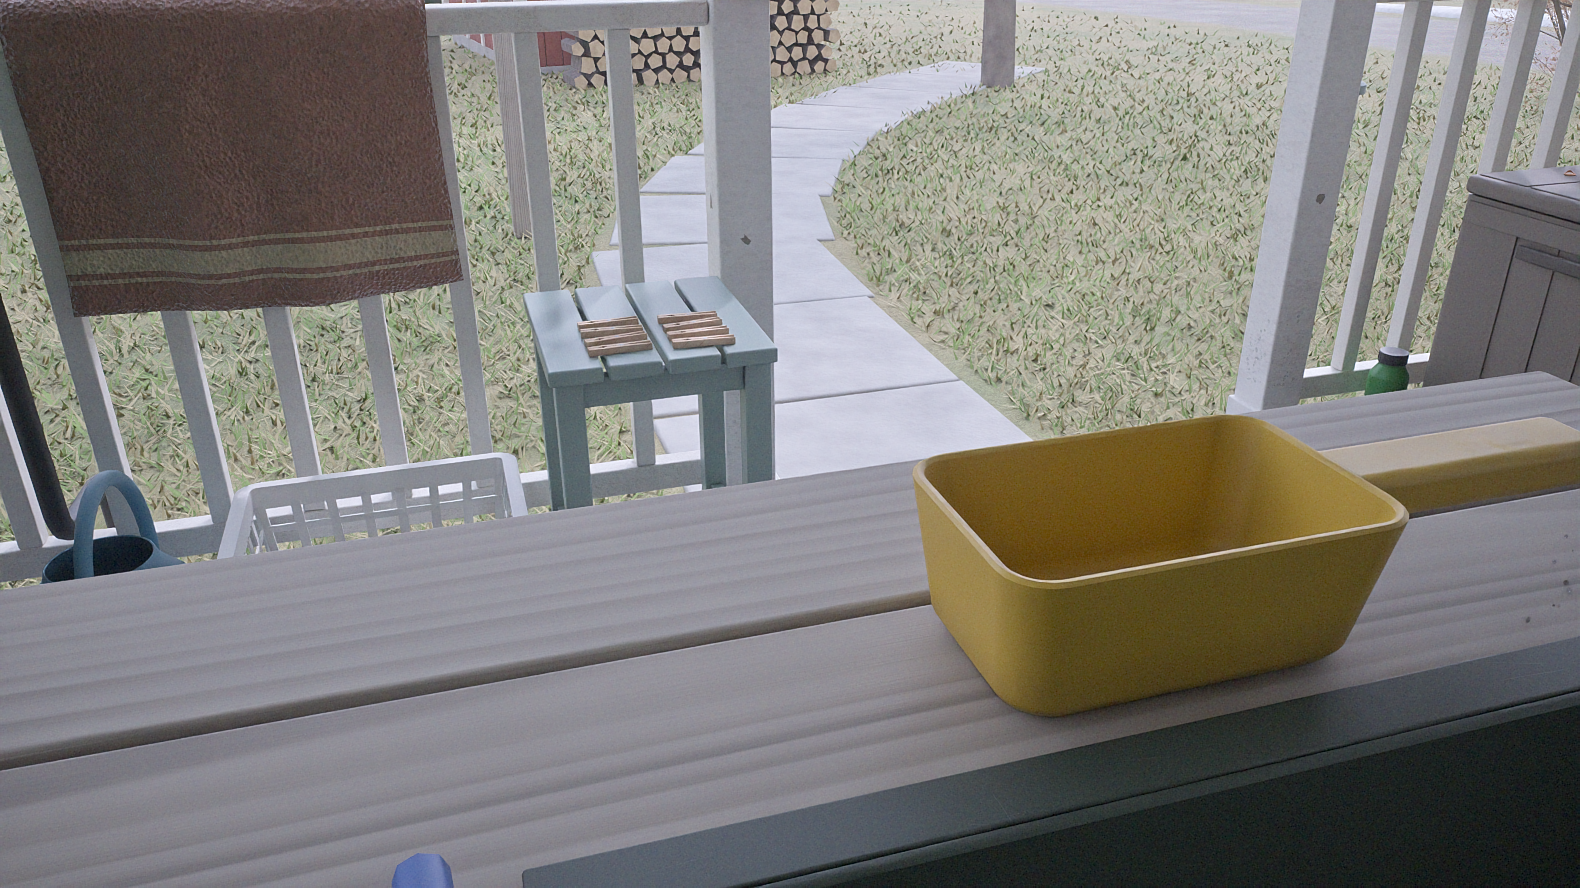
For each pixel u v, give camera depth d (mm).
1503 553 354
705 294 1745
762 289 1916
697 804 258
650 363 1497
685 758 271
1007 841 243
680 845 241
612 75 1735
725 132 1792
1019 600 260
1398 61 2155
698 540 363
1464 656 307
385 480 1758
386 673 301
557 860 243
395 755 273
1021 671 272
